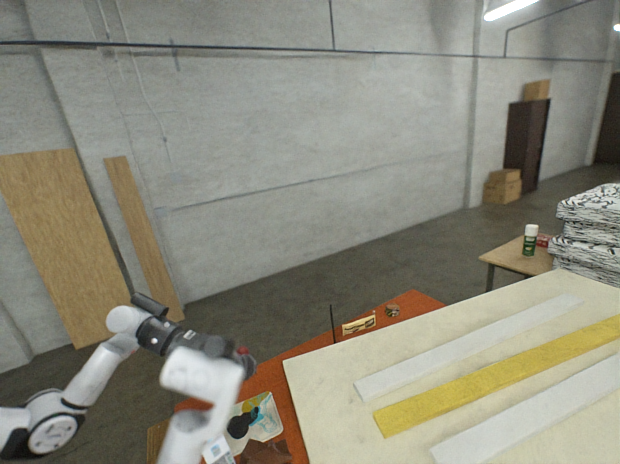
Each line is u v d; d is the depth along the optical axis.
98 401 2.108
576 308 1.126
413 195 4.903
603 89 7.533
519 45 5.372
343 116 3.838
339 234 4.299
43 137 2.407
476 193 5.640
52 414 0.585
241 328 2.786
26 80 2.274
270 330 2.702
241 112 3.173
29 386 2.344
